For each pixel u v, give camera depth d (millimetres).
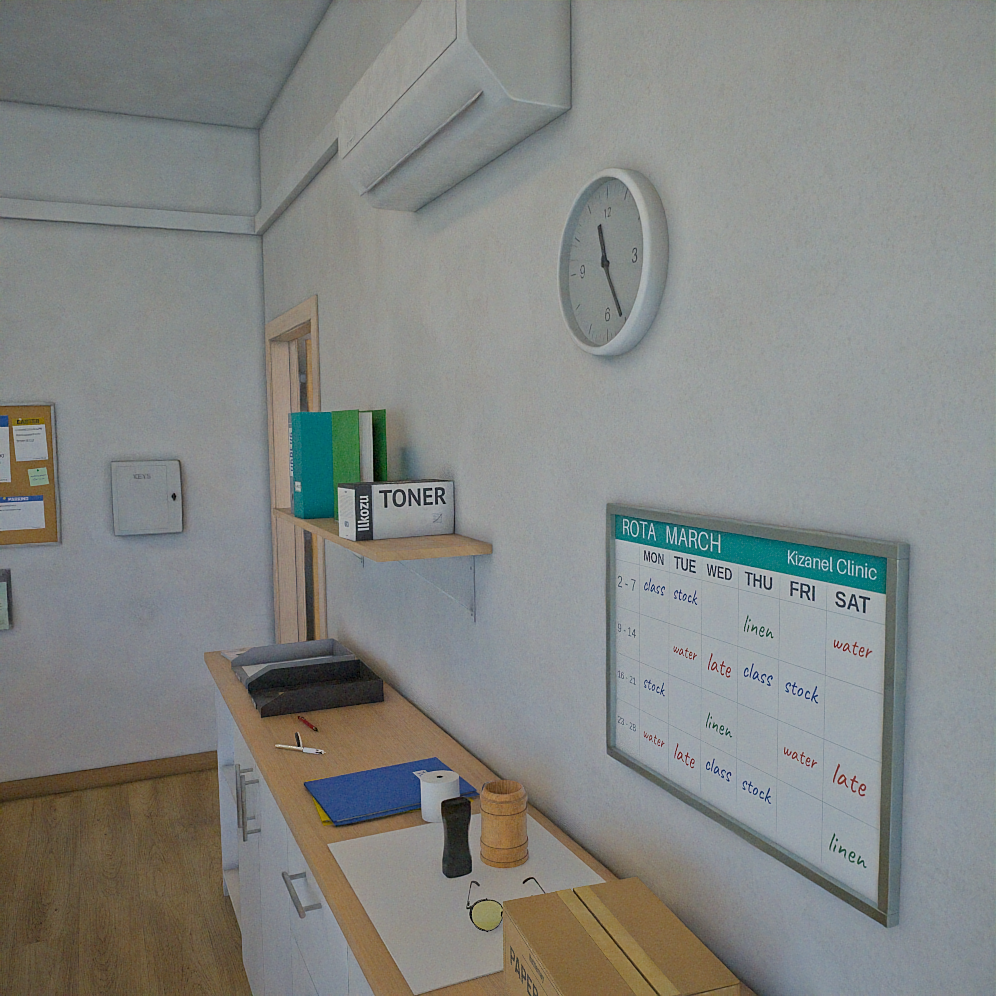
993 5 878
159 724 4410
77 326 4138
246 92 3904
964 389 929
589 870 1600
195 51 3468
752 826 1255
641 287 1391
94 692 4279
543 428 1793
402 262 2527
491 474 2035
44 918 3144
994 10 877
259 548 4547
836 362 1086
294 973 1950
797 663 1159
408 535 2188
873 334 1033
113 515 4186
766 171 1180
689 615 1367
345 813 1829
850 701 1080
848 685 1082
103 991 2730
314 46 3324
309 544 4650
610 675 1567
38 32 3275
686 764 1391
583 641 1685
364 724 2412
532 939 1127
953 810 964
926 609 984
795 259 1140
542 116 1671
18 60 3520
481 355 2056
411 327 2483
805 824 1159
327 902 1559
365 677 2777
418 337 2435
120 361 4223
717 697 1313
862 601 1056
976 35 896
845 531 1086
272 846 2131
